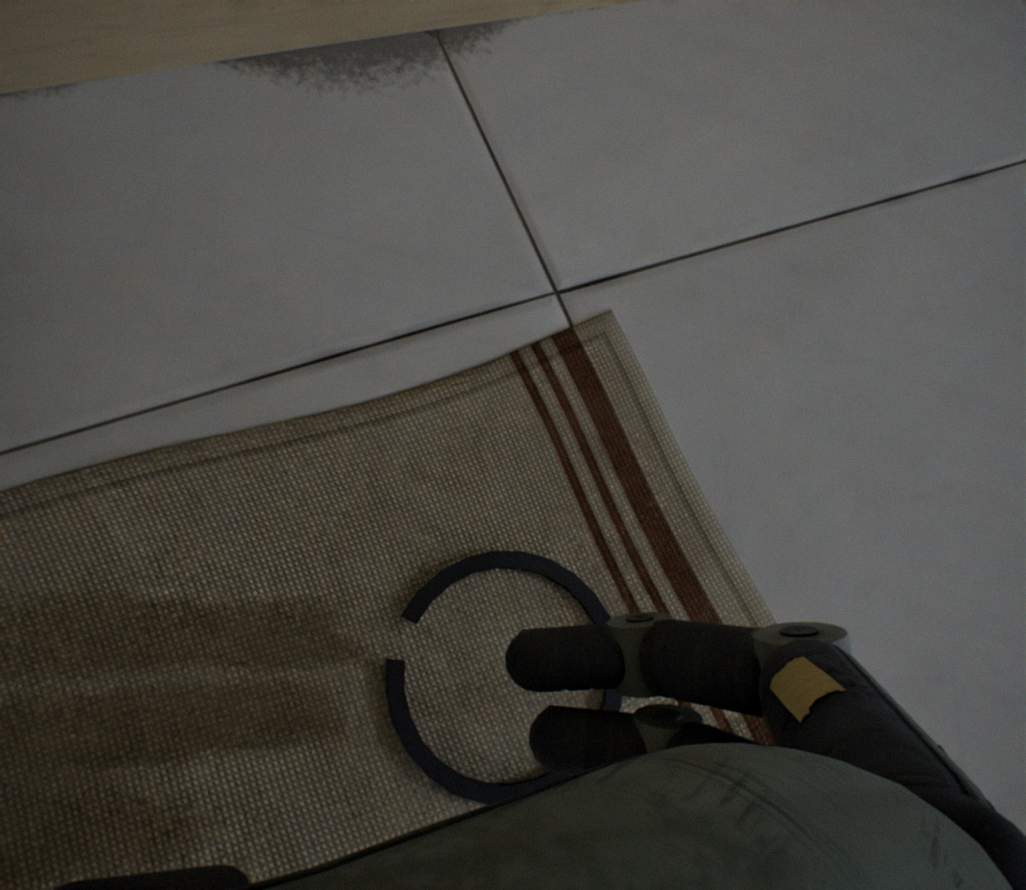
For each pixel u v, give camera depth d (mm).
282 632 171
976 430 238
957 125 285
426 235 214
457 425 197
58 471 171
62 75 200
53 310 183
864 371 235
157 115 207
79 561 165
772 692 103
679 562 199
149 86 209
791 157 258
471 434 197
